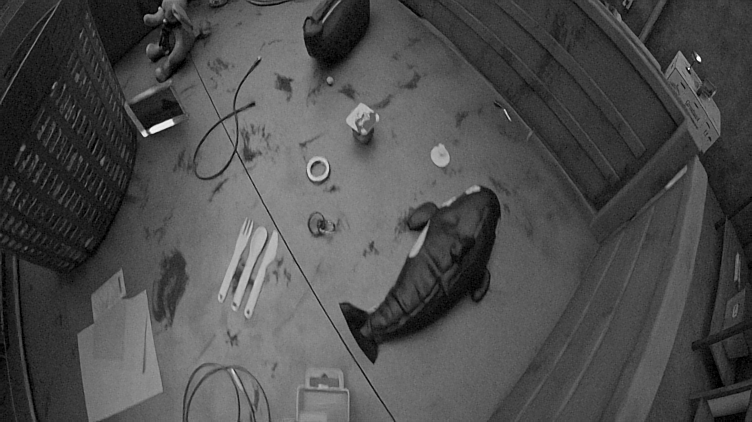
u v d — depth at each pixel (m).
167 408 0.544
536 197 0.711
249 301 0.626
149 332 0.597
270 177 0.728
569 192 0.717
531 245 0.669
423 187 0.718
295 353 0.595
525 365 0.579
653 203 0.455
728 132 1.300
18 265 0.637
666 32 1.570
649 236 0.400
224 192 0.716
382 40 0.889
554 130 0.716
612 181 0.606
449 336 0.605
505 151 0.755
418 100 0.806
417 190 0.715
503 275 0.646
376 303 0.630
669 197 0.389
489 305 0.625
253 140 0.766
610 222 0.604
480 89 0.826
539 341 0.594
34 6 0.460
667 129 0.415
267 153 0.751
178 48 0.824
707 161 1.630
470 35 0.805
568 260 0.654
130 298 0.623
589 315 0.462
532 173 0.734
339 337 0.607
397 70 0.844
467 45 0.837
